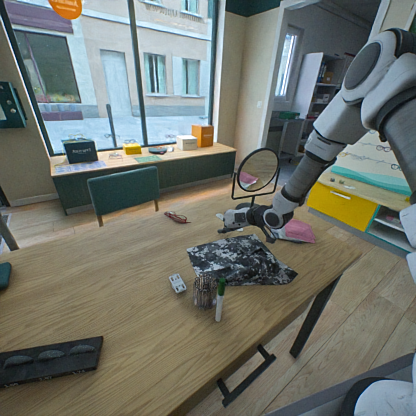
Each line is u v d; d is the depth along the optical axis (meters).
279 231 0.810
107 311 0.506
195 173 2.922
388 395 0.204
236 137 3.662
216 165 3.079
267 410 0.920
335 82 4.121
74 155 2.242
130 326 0.476
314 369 1.066
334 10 3.700
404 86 0.263
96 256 0.667
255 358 1.099
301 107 4.043
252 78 3.066
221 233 0.805
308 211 2.509
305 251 0.734
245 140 3.500
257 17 2.756
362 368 1.079
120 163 2.344
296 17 3.357
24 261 0.635
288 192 0.540
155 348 0.438
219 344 0.451
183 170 2.785
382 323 1.302
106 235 0.763
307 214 2.461
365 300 1.445
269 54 2.746
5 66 1.846
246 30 2.946
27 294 0.537
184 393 0.375
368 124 0.313
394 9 1.720
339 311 1.362
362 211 1.974
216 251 0.708
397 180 1.953
